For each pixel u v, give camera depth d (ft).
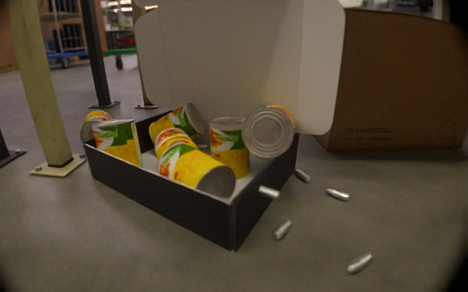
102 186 1.368
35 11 1.215
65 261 0.867
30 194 1.280
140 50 1.766
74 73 7.454
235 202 0.823
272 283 0.794
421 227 0.979
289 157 1.323
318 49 1.112
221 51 1.459
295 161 1.470
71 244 0.951
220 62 1.496
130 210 1.169
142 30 1.688
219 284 0.796
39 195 1.274
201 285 0.793
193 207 0.956
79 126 2.394
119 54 7.142
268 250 0.929
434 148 1.711
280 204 1.192
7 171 1.526
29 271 0.802
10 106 3.488
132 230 1.041
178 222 1.062
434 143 1.691
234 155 1.334
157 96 1.912
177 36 1.596
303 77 1.240
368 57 1.438
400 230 0.978
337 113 1.595
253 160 1.621
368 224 1.031
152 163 1.612
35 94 1.328
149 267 0.861
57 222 1.074
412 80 1.492
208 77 1.597
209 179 0.996
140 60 1.804
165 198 1.050
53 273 0.809
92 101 3.446
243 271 0.844
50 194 1.286
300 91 1.285
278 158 1.146
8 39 11.669
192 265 0.871
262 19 1.239
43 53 1.323
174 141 1.346
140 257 0.904
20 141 2.053
